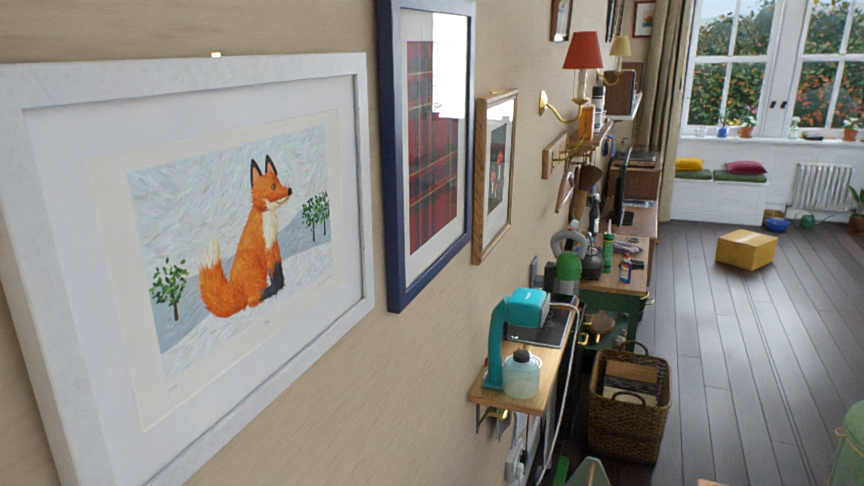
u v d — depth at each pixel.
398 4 0.733
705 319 3.693
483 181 1.226
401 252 0.846
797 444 2.539
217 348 0.502
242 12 0.510
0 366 0.345
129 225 0.396
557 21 1.964
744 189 5.457
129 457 0.424
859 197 5.180
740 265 4.507
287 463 0.659
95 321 0.380
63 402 0.357
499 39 1.326
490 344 1.376
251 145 0.507
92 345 0.380
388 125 0.772
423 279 0.951
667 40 5.023
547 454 2.301
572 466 2.440
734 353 3.285
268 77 0.503
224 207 0.485
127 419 0.417
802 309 3.794
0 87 0.298
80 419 0.370
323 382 0.718
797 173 5.569
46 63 0.323
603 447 2.479
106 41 0.388
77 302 0.366
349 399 0.792
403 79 0.794
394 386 0.943
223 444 0.512
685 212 5.718
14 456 0.359
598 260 2.711
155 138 0.406
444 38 0.923
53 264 0.339
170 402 0.457
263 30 0.539
